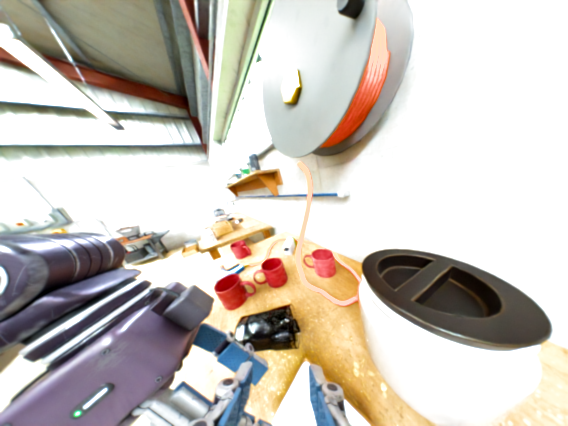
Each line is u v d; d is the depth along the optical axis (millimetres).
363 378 221
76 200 2247
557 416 164
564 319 222
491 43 184
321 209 605
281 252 677
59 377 71
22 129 1986
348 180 440
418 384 151
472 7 185
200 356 293
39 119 2047
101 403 75
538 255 218
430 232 320
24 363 1067
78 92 1367
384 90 260
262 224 1253
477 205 248
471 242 273
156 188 2774
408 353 145
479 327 114
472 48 195
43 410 68
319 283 436
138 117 2606
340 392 95
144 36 1841
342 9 155
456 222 279
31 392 69
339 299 368
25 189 1981
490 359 109
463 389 122
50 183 2088
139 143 2574
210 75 953
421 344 139
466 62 203
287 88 282
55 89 2081
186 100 2886
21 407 66
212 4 603
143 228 2759
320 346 273
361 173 397
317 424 91
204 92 1592
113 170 2418
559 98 165
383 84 258
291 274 502
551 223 199
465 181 248
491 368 117
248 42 709
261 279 505
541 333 104
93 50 1991
